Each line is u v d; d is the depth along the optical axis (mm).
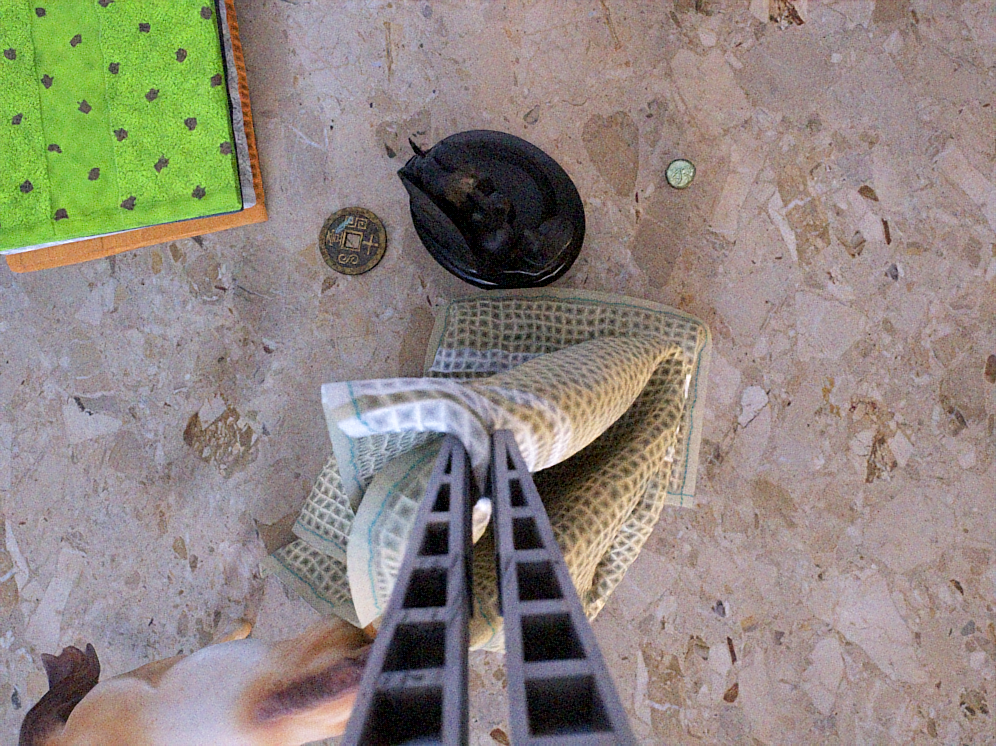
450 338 387
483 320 389
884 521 386
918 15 403
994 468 384
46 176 398
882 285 394
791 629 385
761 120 404
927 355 390
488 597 259
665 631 389
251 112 423
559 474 367
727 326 398
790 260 398
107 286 421
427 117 416
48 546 413
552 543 137
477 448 165
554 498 345
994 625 379
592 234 406
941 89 399
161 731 277
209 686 286
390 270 411
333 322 411
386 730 115
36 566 412
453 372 393
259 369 412
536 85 413
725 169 403
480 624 245
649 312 394
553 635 125
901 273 394
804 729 381
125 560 409
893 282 394
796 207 400
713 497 392
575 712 115
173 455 412
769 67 406
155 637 405
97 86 400
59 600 410
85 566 411
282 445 408
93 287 421
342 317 411
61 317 421
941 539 383
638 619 390
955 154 396
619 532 376
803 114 403
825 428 391
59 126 400
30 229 397
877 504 386
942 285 392
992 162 395
